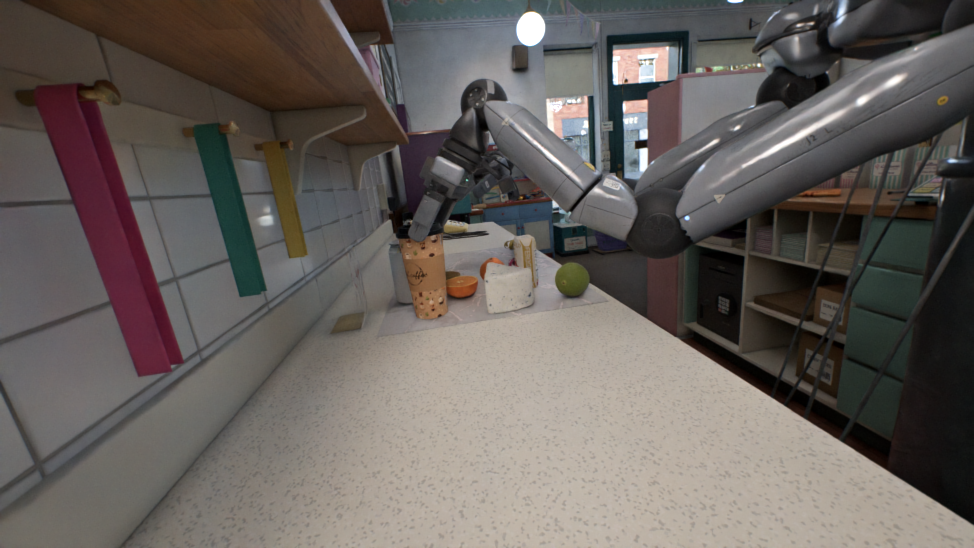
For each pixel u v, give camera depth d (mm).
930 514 218
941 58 321
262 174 556
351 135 951
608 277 3747
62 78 266
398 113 2054
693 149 773
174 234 356
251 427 374
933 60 324
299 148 632
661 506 241
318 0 285
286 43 354
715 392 351
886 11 468
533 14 3242
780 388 1699
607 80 4856
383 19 1013
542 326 546
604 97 4900
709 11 4834
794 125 386
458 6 4399
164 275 337
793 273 1782
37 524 206
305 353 539
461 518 248
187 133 377
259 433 363
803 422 301
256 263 426
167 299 336
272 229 565
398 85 4236
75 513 227
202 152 380
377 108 673
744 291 1769
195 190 396
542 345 485
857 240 1412
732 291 1910
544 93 4773
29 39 247
